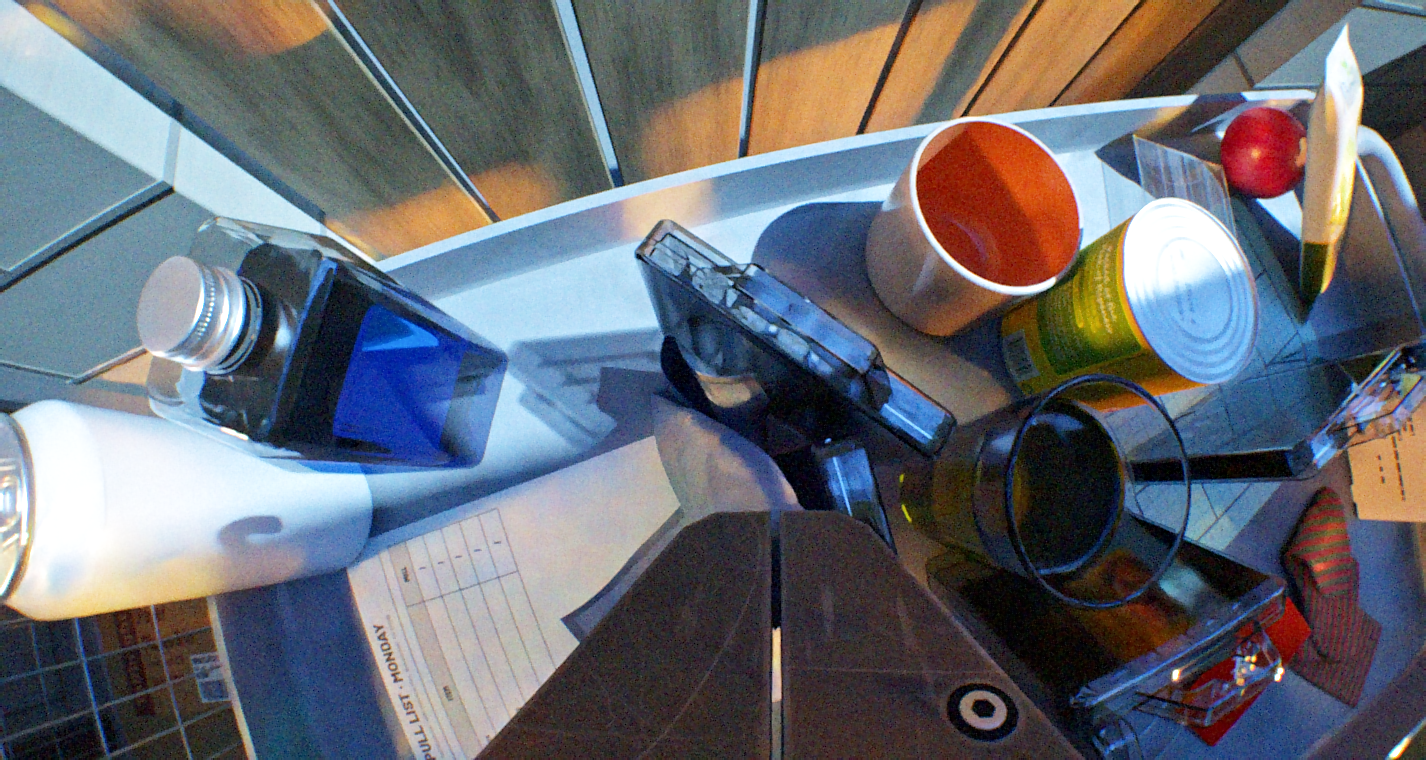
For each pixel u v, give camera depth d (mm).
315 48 290
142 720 736
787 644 68
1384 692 249
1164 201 189
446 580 246
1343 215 256
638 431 265
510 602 246
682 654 67
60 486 93
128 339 418
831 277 284
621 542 255
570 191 584
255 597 222
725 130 558
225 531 149
